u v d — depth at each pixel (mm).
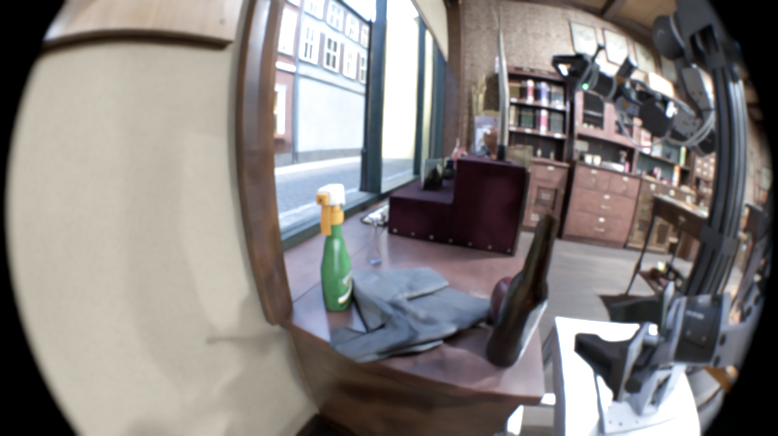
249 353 306
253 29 213
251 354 310
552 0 1594
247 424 272
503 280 357
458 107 2316
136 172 142
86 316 70
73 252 68
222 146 244
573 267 1539
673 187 1280
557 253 1802
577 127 1830
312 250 629
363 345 301
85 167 81
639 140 1607
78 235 76
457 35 2075
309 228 706
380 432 399
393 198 729
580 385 254
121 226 129
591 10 1398
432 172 846
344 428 470
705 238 115
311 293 445
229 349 268
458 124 2367
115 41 67
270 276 327
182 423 149
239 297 294
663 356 56
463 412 278
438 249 668
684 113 154
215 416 212
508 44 2083
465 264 584
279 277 354
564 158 2038
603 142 1903
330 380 388
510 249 624
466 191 637
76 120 57
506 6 1913
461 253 645
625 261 1519
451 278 521
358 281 448
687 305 59
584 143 2011
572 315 1016
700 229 417
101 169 100
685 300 64
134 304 138
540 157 2209
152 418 105
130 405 82
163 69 139
